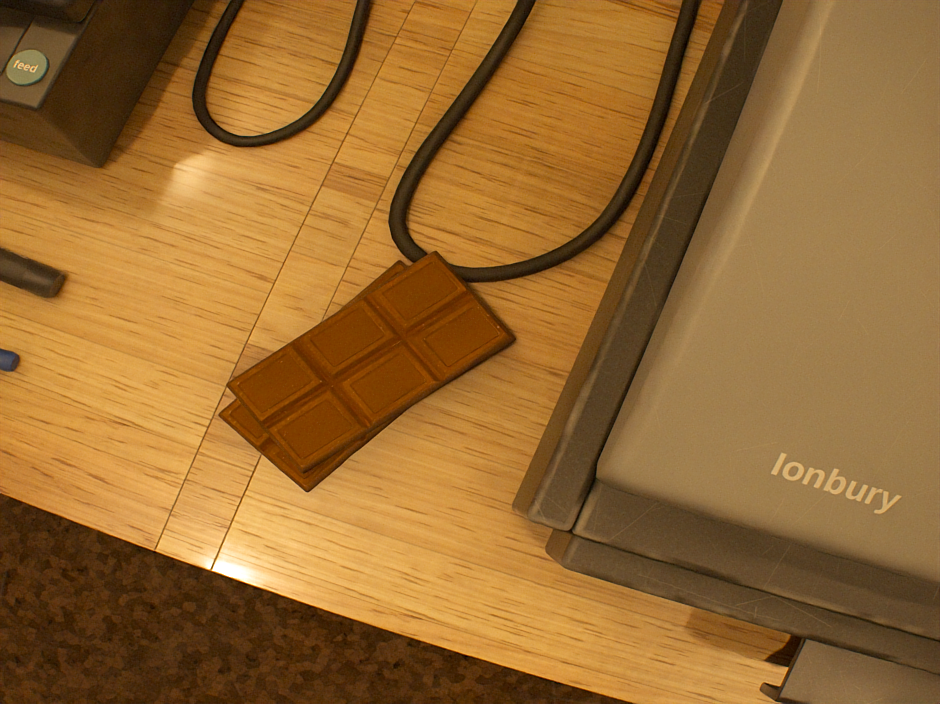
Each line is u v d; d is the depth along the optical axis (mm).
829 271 304
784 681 371
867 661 371
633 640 438
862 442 312
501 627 439
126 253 456
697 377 313
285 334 453
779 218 303
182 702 1324
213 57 463
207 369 451
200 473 446
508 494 445
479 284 455
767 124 301
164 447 447
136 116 464
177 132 463
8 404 449
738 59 368
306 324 453
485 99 465
